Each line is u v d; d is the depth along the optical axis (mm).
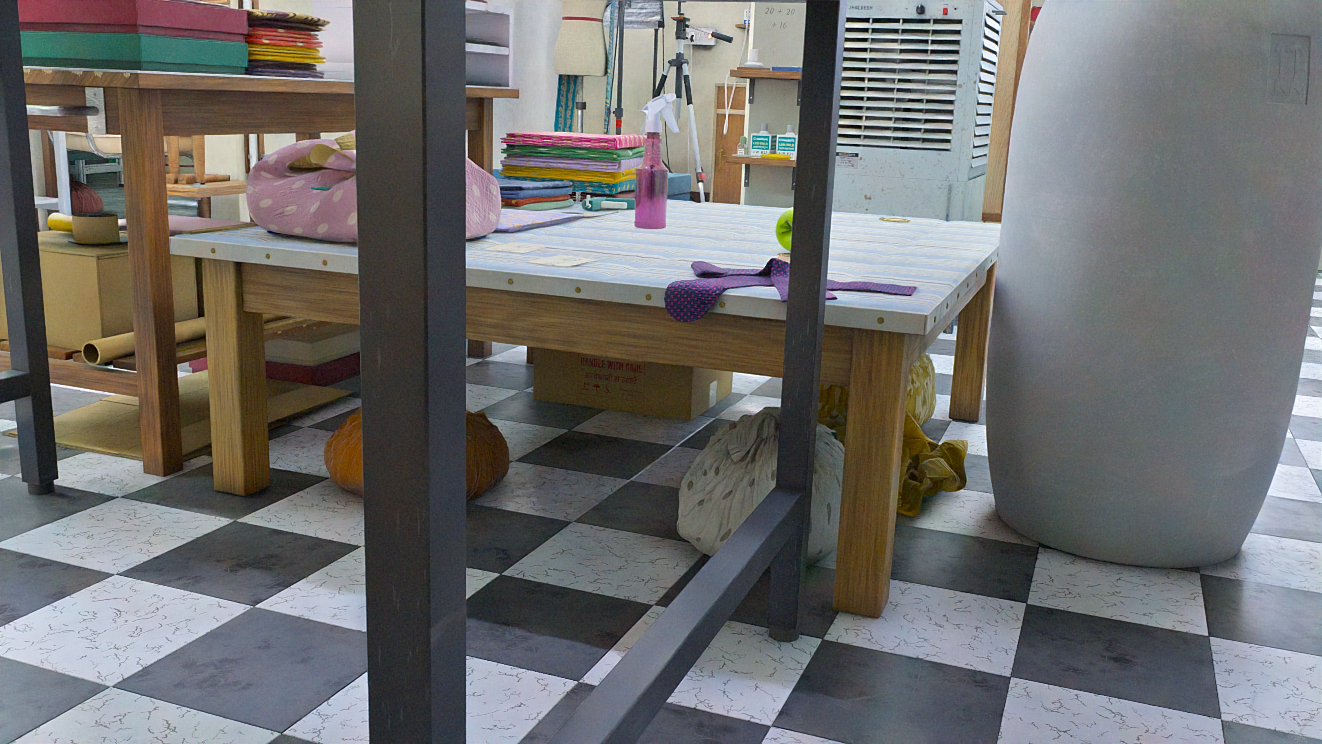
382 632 645
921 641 1603
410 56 566
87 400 2611
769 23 3893
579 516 2023
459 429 639
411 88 569
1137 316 1774
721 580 1228
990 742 1354
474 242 2024
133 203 2026
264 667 1457
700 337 1690
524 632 1581
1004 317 1972
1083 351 1827
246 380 2012
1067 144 1805
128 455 2227
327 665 1469
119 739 1287
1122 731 1390
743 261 1903
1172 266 1743
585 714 952
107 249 2231
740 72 3820
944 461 2146
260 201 1931
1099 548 1903
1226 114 1686
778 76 3778
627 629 1602
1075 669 1540
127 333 2210
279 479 2146
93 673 1426
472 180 2000
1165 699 1471
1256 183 1708
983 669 1530
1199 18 1680
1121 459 1832
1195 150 1701
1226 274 1737
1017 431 1953
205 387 2681
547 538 1917
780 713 1399
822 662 1531
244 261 1898
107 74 1925
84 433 2334
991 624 1665
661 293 1645
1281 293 1770
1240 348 1769
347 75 2532
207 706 1362
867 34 3697
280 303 1949
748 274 1724
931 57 3635
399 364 605
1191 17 1684
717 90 6802
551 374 2746
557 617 1630
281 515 1969
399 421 612
